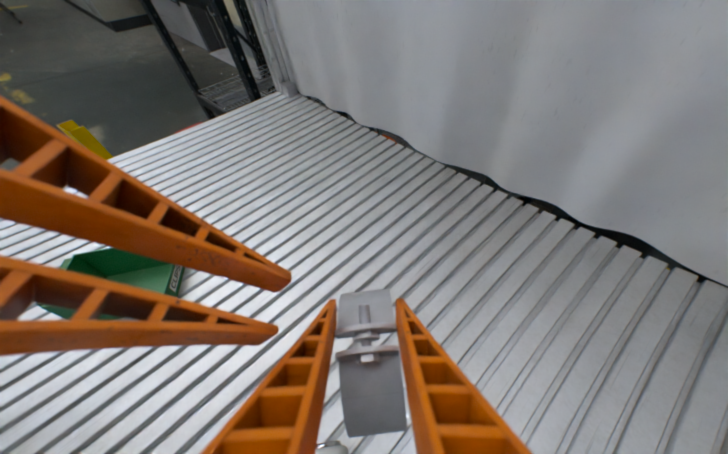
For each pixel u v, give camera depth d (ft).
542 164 2.053
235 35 4.966
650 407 1.425
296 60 3.322
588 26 1.524
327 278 1.993
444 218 2.203
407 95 2.544
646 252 3.809
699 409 1.420
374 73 2.643
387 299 0.614
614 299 1.774
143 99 9.217
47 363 1.795
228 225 2.334
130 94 9.443
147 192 0.404
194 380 1.627
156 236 0.396
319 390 0.374
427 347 0.440
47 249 2.301
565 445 1.384
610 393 1.459
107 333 0.328
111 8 12.418
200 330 0.367
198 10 10.520
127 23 12.833
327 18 2.693
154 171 2.820
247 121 3.312
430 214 2.235
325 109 3.368
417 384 0.346
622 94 1.616
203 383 1.611
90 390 1.657
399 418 0.546
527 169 2.130
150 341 0.370
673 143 1.575
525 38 1.755
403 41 2.308
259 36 3.273
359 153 2.794
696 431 1.376
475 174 4.754
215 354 1.699
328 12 2.655
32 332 0.297
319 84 3.324
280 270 0.468
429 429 0.290
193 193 2.616
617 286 1.821
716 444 1.384
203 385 1.605
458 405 0.341
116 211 0.373
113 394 1.629
